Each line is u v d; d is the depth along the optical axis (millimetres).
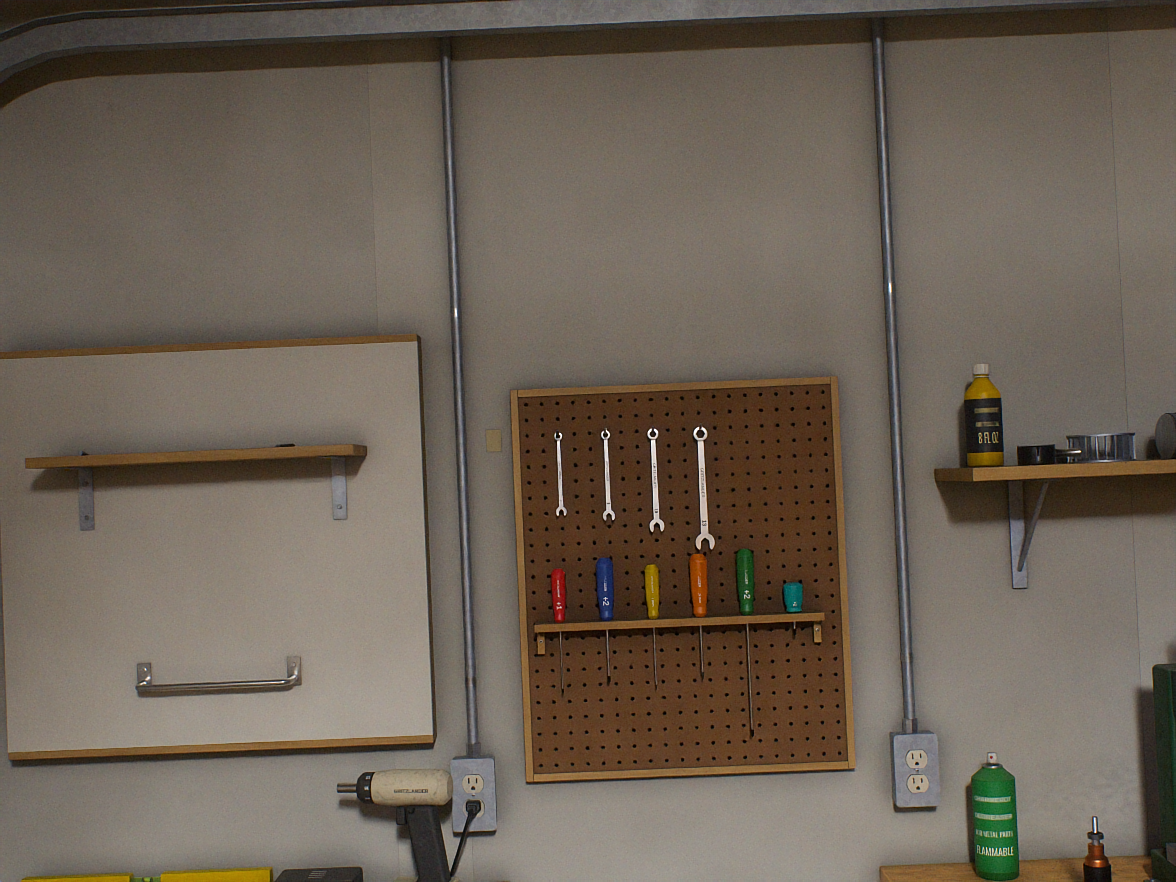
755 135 2483
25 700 2413
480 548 2471
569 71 2488
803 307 2476
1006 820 2334
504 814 2461
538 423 2451
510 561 2470
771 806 2458
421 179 2485
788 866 2456
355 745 2408
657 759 2437
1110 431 2468
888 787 2457
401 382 2420
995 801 2334
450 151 2465
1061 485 2467
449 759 2463
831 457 2446
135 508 2419
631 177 2483
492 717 2465
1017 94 2482
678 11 2385
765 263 2478
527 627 2444
